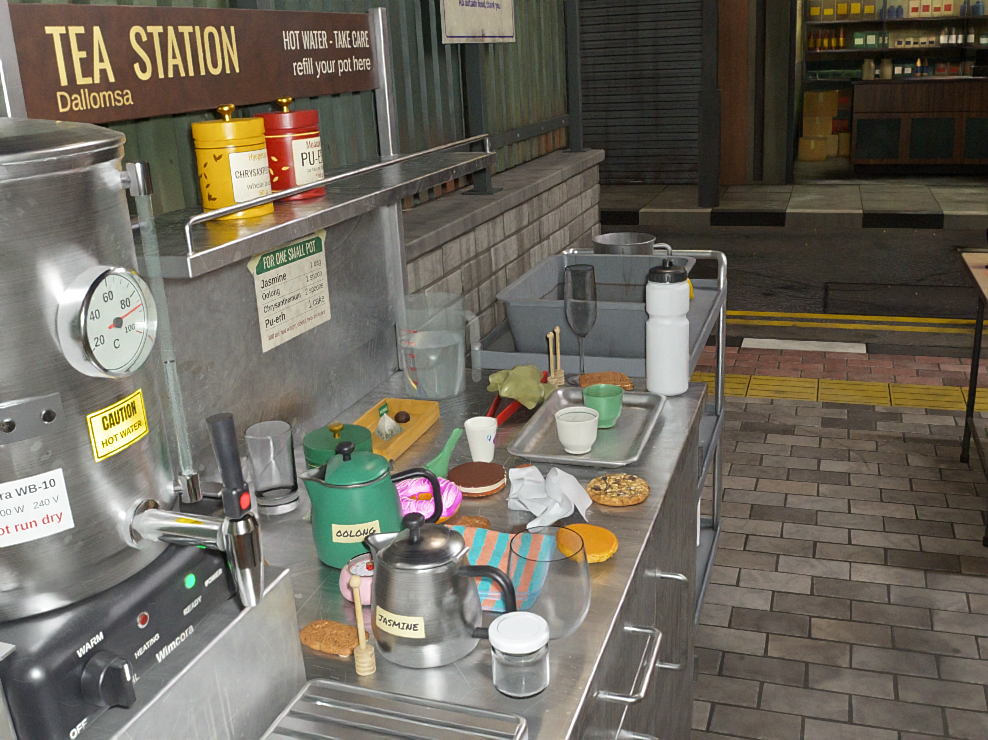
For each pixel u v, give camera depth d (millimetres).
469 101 2569
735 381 4302
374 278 1745
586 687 917
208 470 1311
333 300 1604
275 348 1442
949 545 2822
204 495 836
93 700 639
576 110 3532
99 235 651
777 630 2469
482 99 2558
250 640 829
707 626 2506
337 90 1567
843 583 2664
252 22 1327
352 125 1995
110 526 681
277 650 873
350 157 1995
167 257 910
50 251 614
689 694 1863
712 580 2724
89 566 672
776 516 3064
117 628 674
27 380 618
